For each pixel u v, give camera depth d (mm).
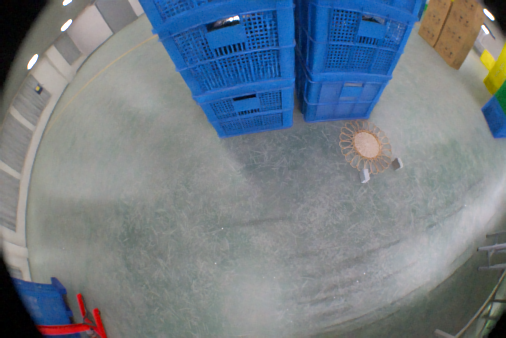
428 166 815
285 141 983
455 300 411
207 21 374
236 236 835
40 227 1084
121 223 925
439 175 779
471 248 522
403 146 886
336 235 779
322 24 426
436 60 1215
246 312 688
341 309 636
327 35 469
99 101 1624
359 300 637
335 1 331
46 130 2743
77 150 1349
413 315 506
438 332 315
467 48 670
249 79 643
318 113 927
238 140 1021
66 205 1083
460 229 614
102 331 523
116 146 1184
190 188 952
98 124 1397
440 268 573
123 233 898
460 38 652
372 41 462
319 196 857
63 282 722
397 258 677
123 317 660
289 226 824
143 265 813
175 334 637
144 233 886
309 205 848
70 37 2560
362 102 819
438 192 746
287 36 464
